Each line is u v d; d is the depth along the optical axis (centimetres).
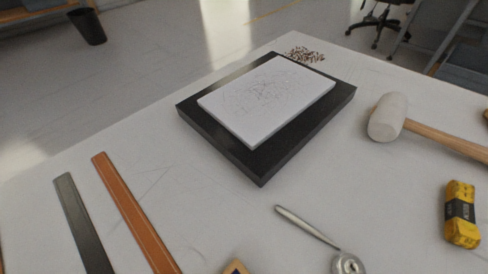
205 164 34.7
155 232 27.6
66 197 31.4
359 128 38.9
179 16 289.3
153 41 239.9
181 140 38.4
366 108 42.4
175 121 41.8
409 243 26.0
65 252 26.6
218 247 26.4
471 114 40.3
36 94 179.2
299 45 61.2
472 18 140.4
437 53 132.8
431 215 28.1
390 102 35.8
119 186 32.3
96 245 26.8
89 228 28.3
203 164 34.8
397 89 46.1
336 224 27.7
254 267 24.8
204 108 38.6
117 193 31.5
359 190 30.8
